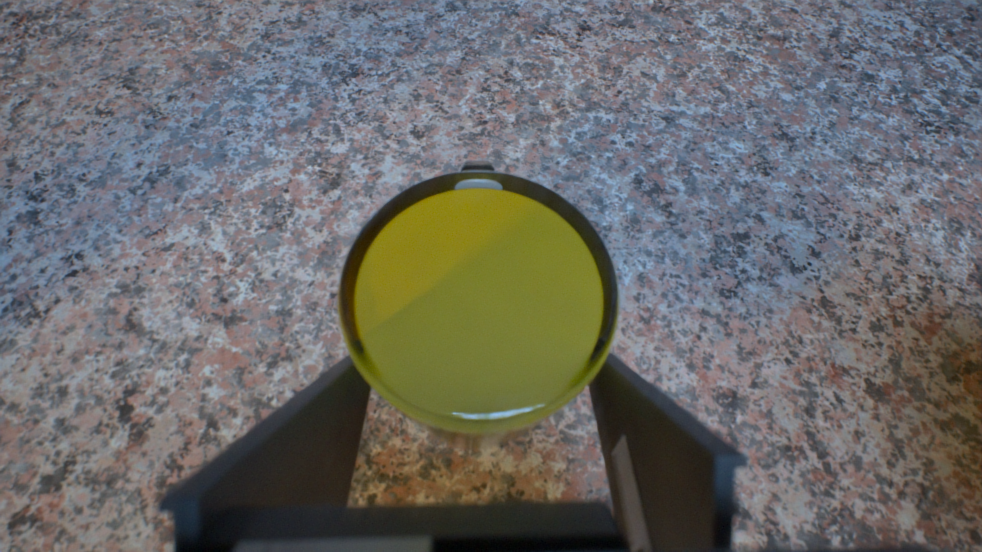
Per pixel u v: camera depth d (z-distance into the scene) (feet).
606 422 0.364
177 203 0.761
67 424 0.597
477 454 0.610
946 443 0.654
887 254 0.799
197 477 0.176
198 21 0.969
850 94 0.986
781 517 0.597
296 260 0.726
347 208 0.776
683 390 0.667
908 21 1.122
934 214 0.847
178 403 0.617
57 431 0.593
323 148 0.832
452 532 0.168
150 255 0.714
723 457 0.194
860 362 0.703
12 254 0.701
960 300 0.765
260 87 0.892
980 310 0.759
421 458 0.604
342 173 0.809
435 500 0.582
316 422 0.278
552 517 0.178
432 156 0.839
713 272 0.761
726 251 0.782
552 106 0.916
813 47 1.053
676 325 0.713
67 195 0.755
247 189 0.782
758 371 0.687
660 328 0.709
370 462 0.598
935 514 0.610
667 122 0.915
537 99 0.922
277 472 0.224
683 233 0.794
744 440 0.639
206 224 0.746
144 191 0.767
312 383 0.303
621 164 0.857
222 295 0.691
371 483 0.587
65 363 0.632
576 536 0.168
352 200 0.784
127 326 0.661
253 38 0.955
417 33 0.993
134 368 0.635
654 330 0.707
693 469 0.215
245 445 0.205
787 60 1.026
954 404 0.682
